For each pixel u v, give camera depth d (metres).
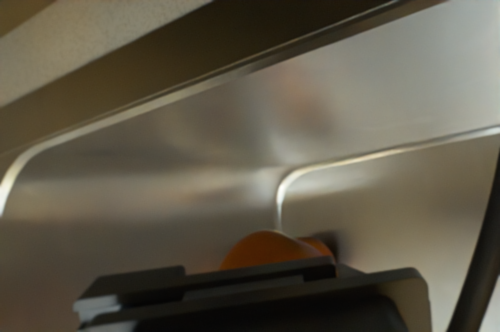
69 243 0.256
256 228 0.399
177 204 0.326
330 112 0.218
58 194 0.251
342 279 0.128
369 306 0.118
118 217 0.285
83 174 0.256
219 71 0.150
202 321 0.117
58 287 0.245
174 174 0.311
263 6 0.143
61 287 0.247
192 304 0.120
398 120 0.260
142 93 0.171
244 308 0.118
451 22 0.127
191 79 0.157
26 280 0.233
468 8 0.119
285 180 0.426
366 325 0.109
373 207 0.374
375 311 0.115
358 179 0.386
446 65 0.167
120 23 0.195
